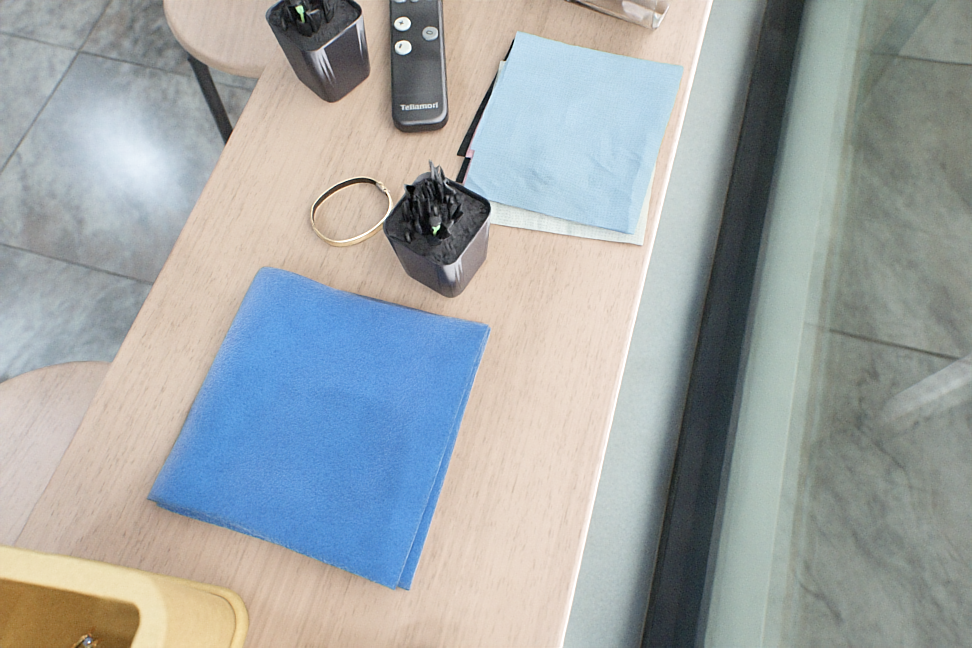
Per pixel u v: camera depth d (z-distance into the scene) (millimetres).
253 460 448
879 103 1796
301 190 540
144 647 305
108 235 1773
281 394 465
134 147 1874
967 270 1610
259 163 552
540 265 504
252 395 462
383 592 425
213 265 519
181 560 439
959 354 1537
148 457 465
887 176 1715
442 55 563
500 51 582
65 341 1667
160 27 2032
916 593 1364
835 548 1400
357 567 415
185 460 439
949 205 1675
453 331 471
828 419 1497
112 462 466
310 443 451
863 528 1411
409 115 541
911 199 1687
